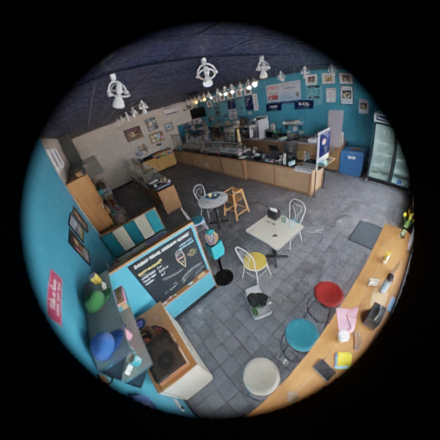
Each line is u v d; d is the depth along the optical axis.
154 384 1.425
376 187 4.341
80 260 1.794
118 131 8.281
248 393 1.609
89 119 3.300
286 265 3.139
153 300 2.304
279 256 3.275
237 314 2.628
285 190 5.248
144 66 1.242
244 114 7.891
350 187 4.621
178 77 2.218
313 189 4.740
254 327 2.413
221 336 2.411
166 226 5.104
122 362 0.972
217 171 7.702
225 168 7.111
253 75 4.217
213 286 3.018
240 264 3.397
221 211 5.099
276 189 5.413
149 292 2.205
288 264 3.146
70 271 1.420
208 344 2.354
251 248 3.669
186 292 2.652
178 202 5.771
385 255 1.798
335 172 5.487
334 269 2.823
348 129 4.928
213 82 3.944
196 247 2.433
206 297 2.984
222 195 4.279
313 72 4.753
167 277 2.303
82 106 1.849
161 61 1.309
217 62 1.911
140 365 1.133
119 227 3.517
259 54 1.822
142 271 2.033
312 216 4.036
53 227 1.543
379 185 4.380
